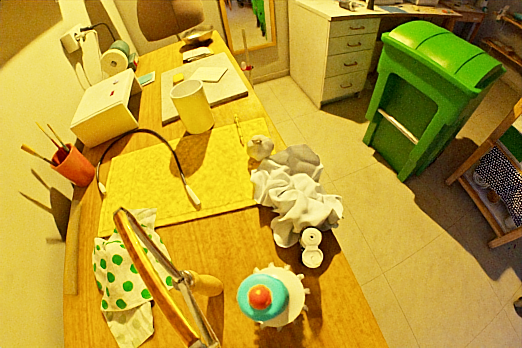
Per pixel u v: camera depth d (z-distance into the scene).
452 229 0.957
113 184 0.400
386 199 1.134
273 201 0.301
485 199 0.882
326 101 1.624
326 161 1.333
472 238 0.898
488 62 0.535
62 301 0.281
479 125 1.365
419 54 0.656
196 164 0.404
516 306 0.591
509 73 1.612
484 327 0.619
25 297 0.209
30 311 0.206
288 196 0.294
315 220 0.271
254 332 0.239
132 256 0.134
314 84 1.521
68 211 0.397
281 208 0.297
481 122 1.382
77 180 0.386
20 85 0.306
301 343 0.224
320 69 1.350
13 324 0.168
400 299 0.820
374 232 1.038
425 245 0.944
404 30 0.721
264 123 0.447
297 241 0.290
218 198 0.357
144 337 0.234
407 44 0.699
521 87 1.518
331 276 0.271
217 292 0.246
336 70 1.328
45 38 0.394
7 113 0.267
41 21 0.373
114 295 0.245
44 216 0.319
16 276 0.209
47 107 0.395
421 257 0.913
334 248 0.293
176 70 0.627
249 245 0.311
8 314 0.168
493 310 0.649
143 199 0.371
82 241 0.333
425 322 0.727
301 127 1.522
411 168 1.057
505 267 0.748
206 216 0.345
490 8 1.488
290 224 0.306
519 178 0.582
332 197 0.336
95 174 0.429
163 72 0.659
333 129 1.481
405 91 0.916
